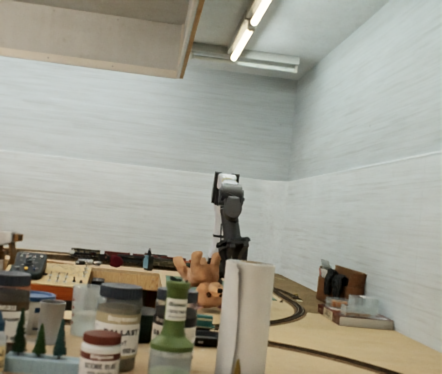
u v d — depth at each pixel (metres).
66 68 3.849
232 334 1.188
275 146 3.998
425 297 1.861
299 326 1.930
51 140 3.828
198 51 3.405
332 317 2.108
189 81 3.940
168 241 3.878
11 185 3.771
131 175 3.860
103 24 3.057
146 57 3.078
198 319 1.611
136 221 3.857
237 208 1.931
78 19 3.043
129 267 3.276
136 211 3.859
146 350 1.376
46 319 1.331
